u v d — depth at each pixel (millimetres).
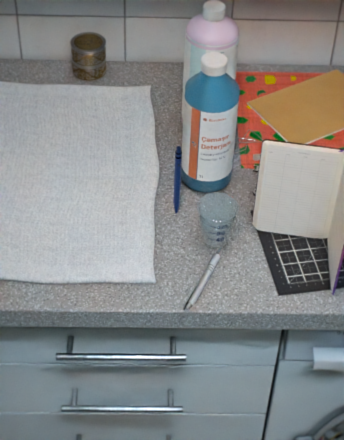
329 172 1321
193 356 1460
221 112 1370
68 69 1720
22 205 1453
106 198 1471
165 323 1334
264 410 1574
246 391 1532
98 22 1696
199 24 1454
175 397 1542
